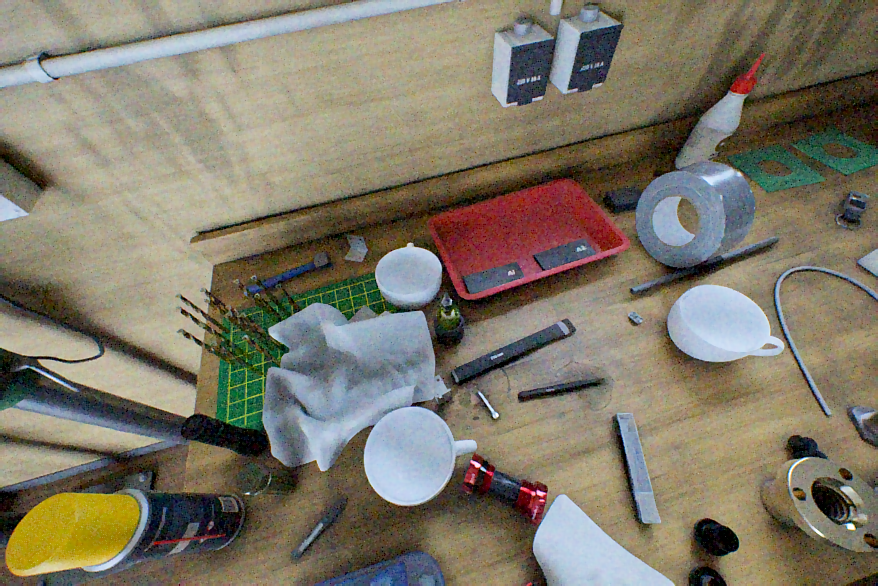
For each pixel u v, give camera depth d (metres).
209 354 0.508
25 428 0.934
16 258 0.526
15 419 0.885
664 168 0.661
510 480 0.357
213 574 0.360
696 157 0.617
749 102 0.674
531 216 0.614
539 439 0.408
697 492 0.367
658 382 0.435
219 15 0.365
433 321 0.510
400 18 0.410
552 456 0.397
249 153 0.492
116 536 0.248
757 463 0.378
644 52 0.529
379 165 0.565
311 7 0.379
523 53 0.425
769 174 0.626
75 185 0.464
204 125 0.447
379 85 0.464
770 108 0.663
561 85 0.492
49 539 0.219
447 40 0.442
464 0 0.398
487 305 0.519
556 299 0.515
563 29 0.454
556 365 0.458
